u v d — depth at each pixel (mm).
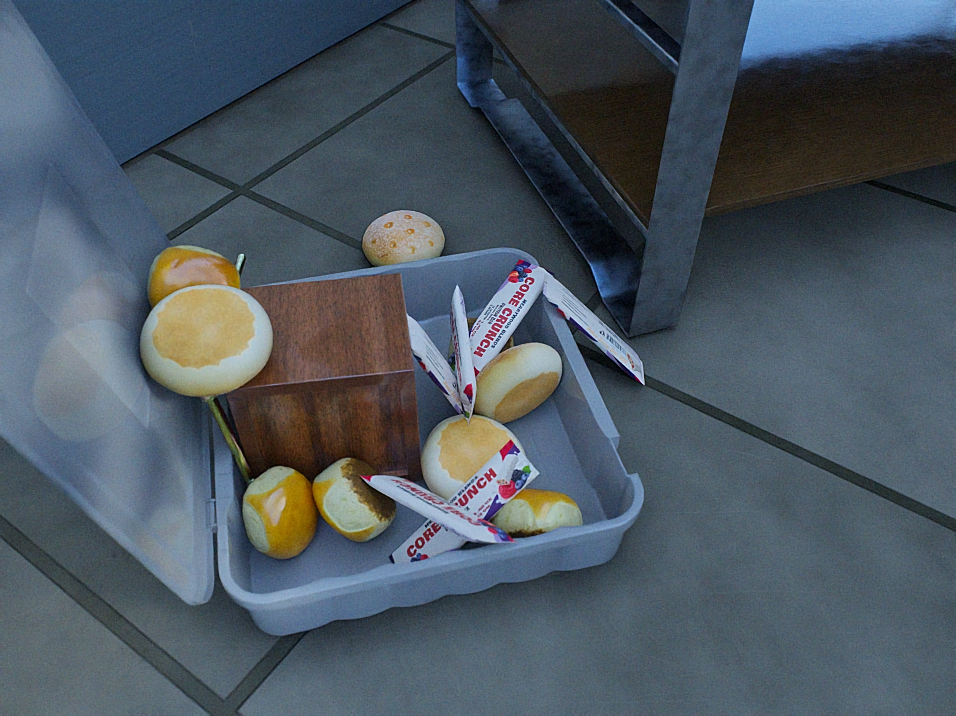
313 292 750
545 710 646
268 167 1167
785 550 741
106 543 751
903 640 683
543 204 1102
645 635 687
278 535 692
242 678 665
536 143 1150
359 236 1058
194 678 665
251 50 1283
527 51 1052
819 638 685
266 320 670
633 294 966
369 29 1472
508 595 713
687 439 828
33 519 770
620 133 917
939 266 1009
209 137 1222
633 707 647
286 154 1189
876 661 671
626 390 874
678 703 649
